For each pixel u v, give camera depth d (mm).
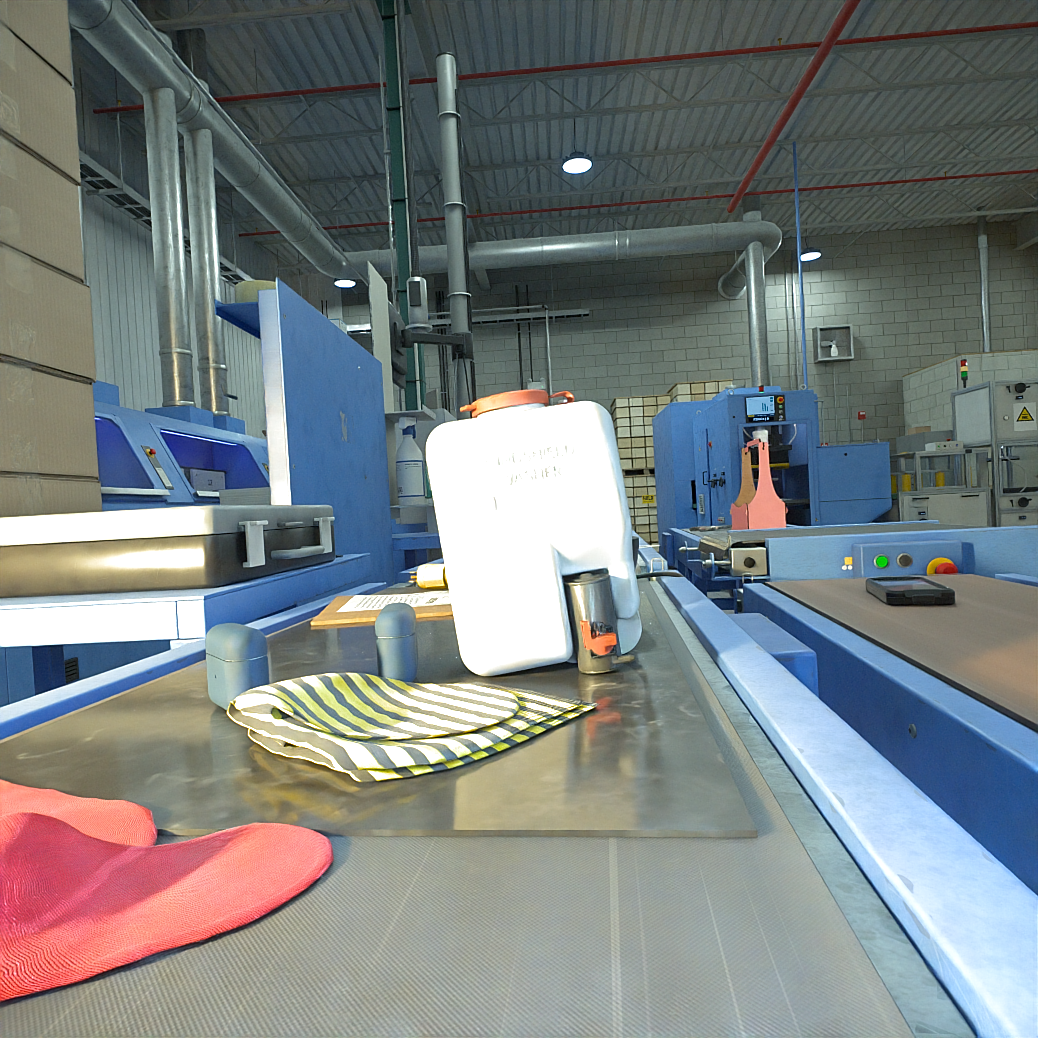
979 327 12187
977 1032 149
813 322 12347
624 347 12545
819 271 12322
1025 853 421
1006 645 727
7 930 184
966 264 12177
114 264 7568
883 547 1434
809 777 270
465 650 444
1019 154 8756
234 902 201
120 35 5082
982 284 11468
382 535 2067
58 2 1050
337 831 245
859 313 12298
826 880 212
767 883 200
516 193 10049
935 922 172
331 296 12829
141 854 231
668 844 226
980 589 1117
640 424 11568
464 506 435
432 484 446
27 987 169
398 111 5377
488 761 303
